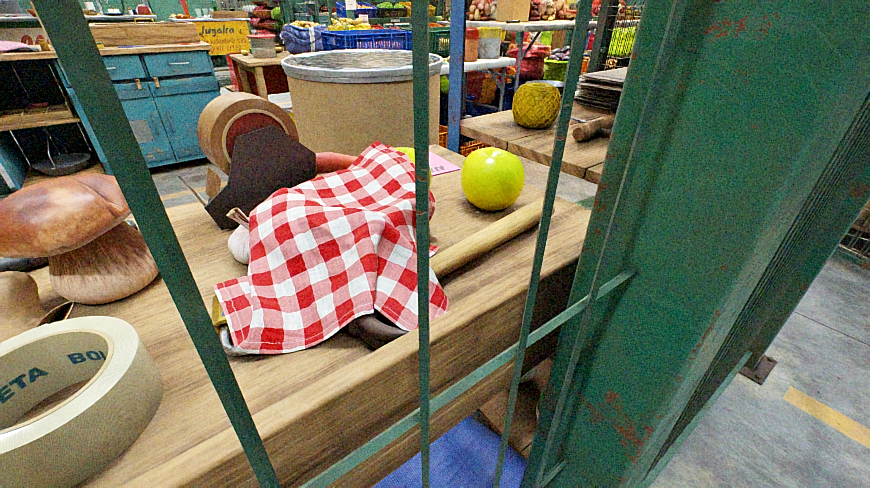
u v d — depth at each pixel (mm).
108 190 345
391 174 460
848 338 1467
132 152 52
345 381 199
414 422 137
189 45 2523
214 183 469
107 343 269
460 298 376
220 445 170
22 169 2495
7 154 2340
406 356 216
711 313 192
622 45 5131
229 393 77
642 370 235
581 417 293
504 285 267
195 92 2656
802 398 1243
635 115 190
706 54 159
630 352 237
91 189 331
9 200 314
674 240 194
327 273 351
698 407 1044
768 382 1295
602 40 2506
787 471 1050
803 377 1313
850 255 1809
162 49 2440
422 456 146
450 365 249
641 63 180
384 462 251
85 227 320
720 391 1176
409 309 345
